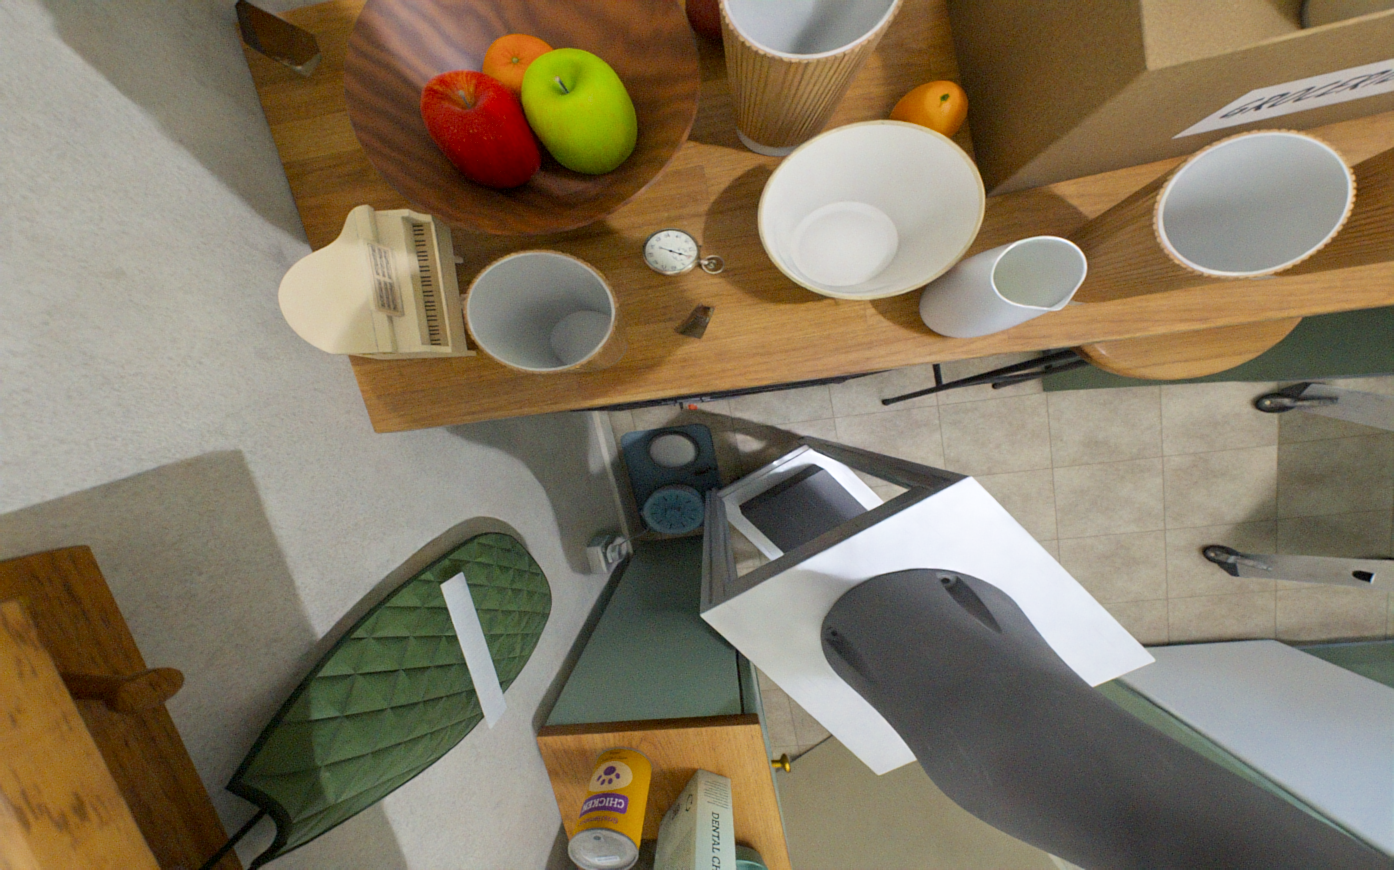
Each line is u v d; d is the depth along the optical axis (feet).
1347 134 1.031
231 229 1.048
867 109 1.089
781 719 4.782
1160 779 0.812
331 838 0.985
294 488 1.069
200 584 0.845
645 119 1.038
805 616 1.676
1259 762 2.920
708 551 2.412
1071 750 0.907
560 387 1.273
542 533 2.387
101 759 0.404
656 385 1.253
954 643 1.250
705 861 1.395
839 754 4.482
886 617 1.445
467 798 1.424
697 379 1.242
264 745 0.810
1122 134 0.888
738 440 4.243
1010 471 4.120
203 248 0.977
